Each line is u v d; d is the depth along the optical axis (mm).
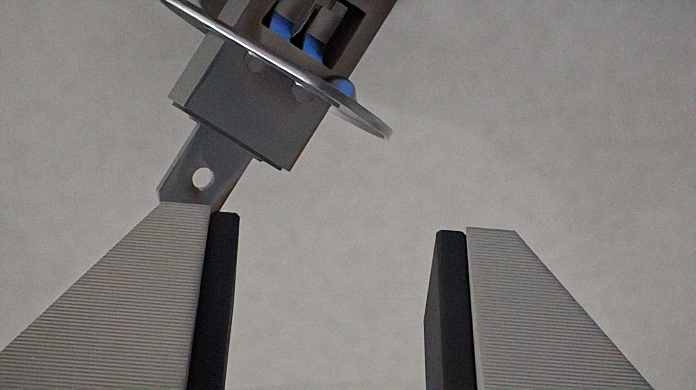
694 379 207
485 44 182
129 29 173
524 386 106
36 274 181
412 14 179
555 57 185
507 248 120
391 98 182
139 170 179
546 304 115
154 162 179
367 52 180
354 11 169
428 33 180
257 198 183
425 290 193
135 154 178
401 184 187
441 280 118
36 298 182
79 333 107
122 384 102
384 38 179
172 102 177
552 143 189
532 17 182
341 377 195
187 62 175
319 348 193
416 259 191
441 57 182
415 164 186
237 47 160
